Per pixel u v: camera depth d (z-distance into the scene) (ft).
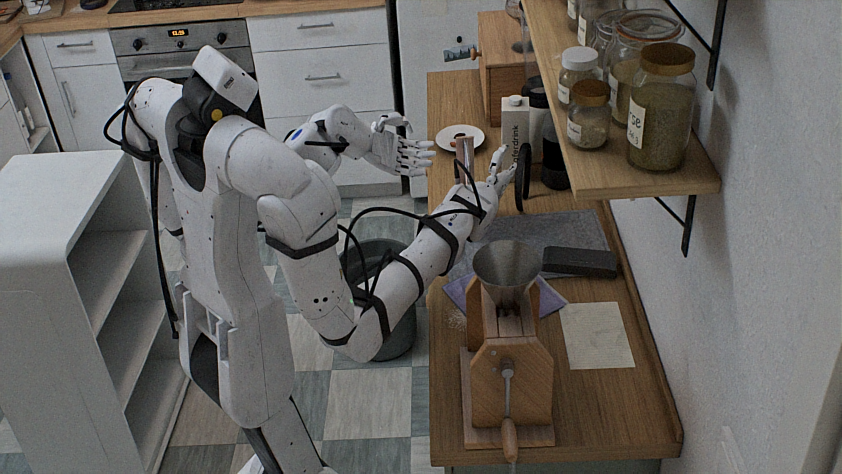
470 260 5.729
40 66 10.847
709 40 3.627
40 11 10.609
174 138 4.361
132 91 4.554
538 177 6.533
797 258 2.808
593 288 5.390
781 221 2.929
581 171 3.690
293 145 4.871
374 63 10.690
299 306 4.075
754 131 3.147
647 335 4.891
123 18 10.365
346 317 4.170
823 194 2.592
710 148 3.680
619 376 4.745
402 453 8.227
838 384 2.522
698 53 3.791
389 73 10.764
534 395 4.305
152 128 4.404
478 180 6.578
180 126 4.192
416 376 9.068
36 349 7.029
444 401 4.712
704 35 3.693
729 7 3.358
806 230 2.727
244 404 4.744
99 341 8.409
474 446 4.397
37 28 10.472
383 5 10.179
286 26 10.437
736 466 3.437
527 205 6.231
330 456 8.278
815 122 2.625
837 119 2.477
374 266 4.641
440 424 4.577
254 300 4.547
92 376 7.198
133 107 4.543
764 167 3.064
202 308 4.896
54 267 6.516
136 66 10.769
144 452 8.286
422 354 9.338
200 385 4.960
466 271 5.634
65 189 7.211
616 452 4.389
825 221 2.587
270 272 10.837
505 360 4.142
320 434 8.522
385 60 10.663
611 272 5.406
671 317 4.468
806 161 2.704
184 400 9.093
